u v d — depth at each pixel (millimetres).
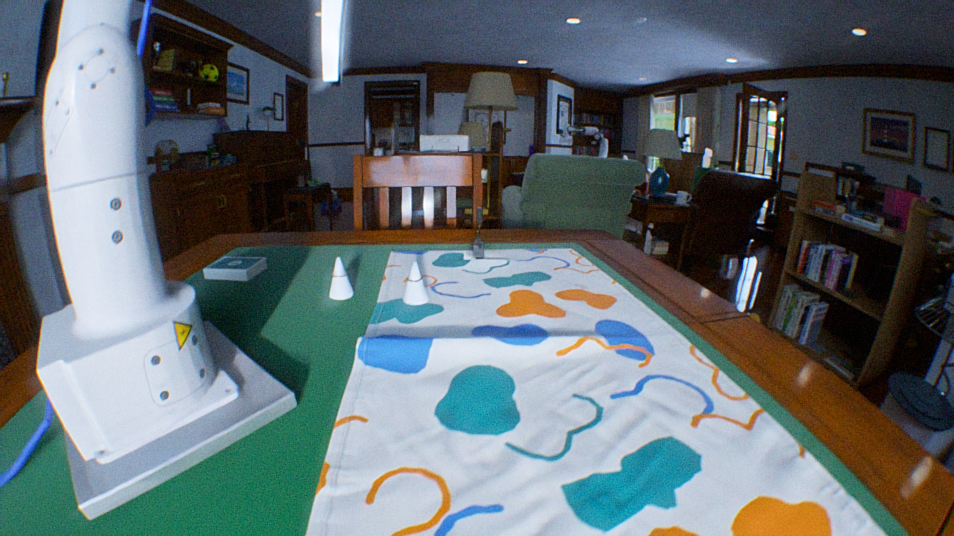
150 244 196
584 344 342
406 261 598
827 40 1909
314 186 4001
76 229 143
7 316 663
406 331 376
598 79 6456
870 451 138
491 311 425
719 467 181
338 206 5442
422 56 5341
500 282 513
